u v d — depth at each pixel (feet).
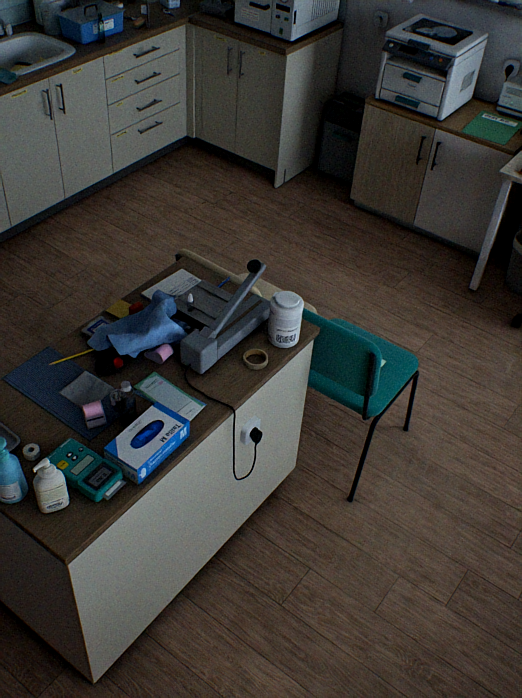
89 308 12.680
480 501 10.131
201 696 8.059
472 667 8.439
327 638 8.606
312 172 16.409
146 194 15.416
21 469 6.345
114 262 13.661
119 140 15.001
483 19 13.324
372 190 14.788
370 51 15.009
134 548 7.080
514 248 13.209
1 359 11.680
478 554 9.522
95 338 7.884
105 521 6.326
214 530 8.598
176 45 15.091
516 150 12.598
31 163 13.424
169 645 8.455
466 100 13.776
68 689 8.045
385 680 8.283
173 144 16.764
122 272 13.455
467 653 8.556
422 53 12.693
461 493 10.213
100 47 13.448
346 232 14.748
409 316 12.939
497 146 12.693
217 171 16.241
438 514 9.942
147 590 7.799
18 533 6.583
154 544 7.413
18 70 12.489
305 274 13.677
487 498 10.173
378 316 12.898
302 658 8.420
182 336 7.658
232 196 15.522
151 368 7.698
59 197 14.369
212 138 16.325
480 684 8.302
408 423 10.872
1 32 13.613
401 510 9.960
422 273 13.874
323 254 14.164
